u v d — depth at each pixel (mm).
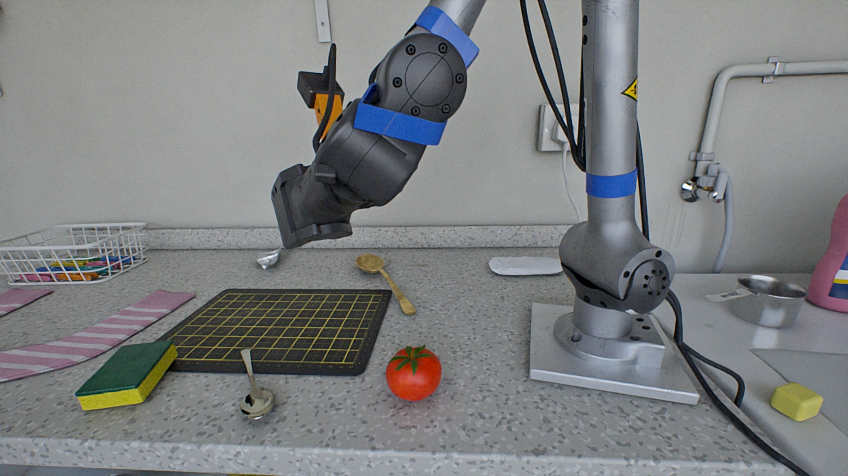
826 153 712
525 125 732
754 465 297
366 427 345
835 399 399
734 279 689
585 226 407
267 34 708
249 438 337
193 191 827
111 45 734
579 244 413
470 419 351
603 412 354
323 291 620
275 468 334
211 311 565
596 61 324
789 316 523
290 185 412
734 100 692
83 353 465
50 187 848
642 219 397
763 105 692
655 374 382
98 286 676
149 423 358
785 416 380
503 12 669
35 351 474
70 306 603
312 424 351
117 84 759
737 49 664
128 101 769
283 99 747
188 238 853
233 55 725
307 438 335
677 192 756
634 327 422
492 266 674
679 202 763
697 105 699
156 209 848
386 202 308
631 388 370
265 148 783
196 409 374
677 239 790
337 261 760
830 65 644
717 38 660
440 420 350
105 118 785
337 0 680
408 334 493
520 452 314
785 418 377
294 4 687
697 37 662
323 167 292
